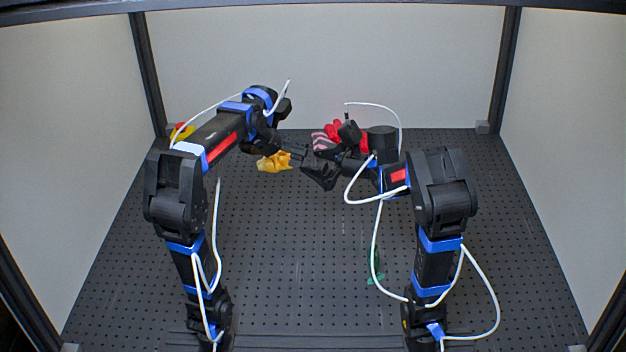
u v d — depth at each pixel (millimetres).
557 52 1153
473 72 1548
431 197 720
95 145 1236
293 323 1058
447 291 843
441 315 889
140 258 1223
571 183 1101
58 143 1051
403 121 1668
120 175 1393
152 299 1116
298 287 1140
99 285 1150
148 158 723
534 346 977
